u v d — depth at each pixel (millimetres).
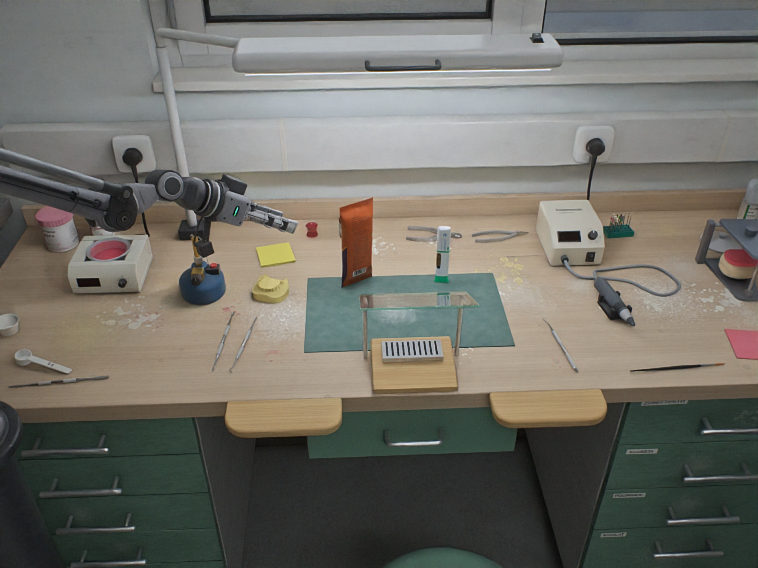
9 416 1107
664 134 1616
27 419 1250
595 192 1743
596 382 1284
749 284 1467
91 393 1263
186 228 1649
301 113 1596
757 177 1747
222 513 1557
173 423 1301
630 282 1521
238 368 1314
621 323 1418
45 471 1361
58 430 1298
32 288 1513
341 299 1478
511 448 1382
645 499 1499
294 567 1894
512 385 1278
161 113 1581
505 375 1299
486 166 1644
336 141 1589
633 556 1622
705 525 1566
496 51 1224
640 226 1711
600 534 1566
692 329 1403
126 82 1537
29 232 1692
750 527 1576
